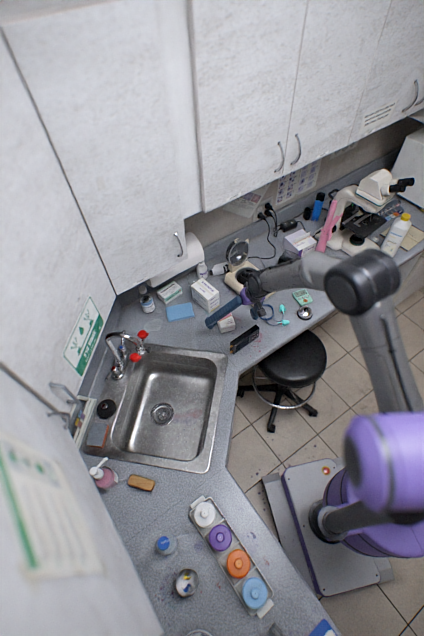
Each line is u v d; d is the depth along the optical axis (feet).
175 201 3.547
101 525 2.407
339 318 9.094
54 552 1.523
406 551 3.278
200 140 3.233
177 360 5.389
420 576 6.123
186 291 5.913
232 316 5.607
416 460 1.524
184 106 2.975
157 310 5.710
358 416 1.762
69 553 1.657
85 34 2.209
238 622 3.552
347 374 8.220
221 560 3.816
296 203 6.626
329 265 2.663
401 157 6.611
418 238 6.437
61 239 2.774
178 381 5.671
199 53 2.687
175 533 3.978
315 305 5.686
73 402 3.150
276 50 3.054
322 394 7.964
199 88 2.875
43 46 2.133
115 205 3.167
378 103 4.381
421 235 6.478
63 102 2.381
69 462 2.562
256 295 3.810
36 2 2.160
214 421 4.666
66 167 2.683
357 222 5.855
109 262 3.588
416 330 8.836
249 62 2.980
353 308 2.449
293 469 6.362
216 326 5.510
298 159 4.059
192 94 2.945
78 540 1.849
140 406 5.439
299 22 3.008
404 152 6.519
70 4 2.140
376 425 1.636
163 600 3.659
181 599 3.659
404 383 2.607
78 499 2.259
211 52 2.735
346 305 2.485
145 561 3.842
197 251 5.215
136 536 3.972
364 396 7.919
